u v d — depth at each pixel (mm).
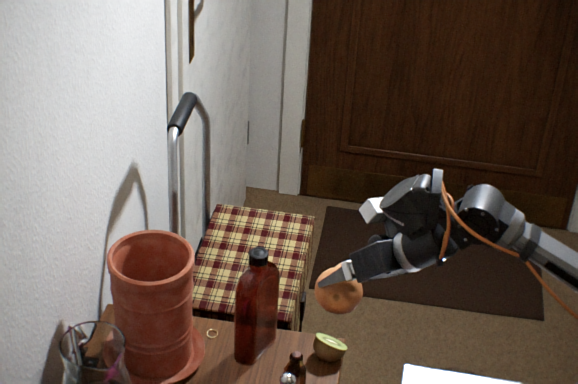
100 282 1770
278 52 3032
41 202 1412
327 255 3052
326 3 2899
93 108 1598
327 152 3194
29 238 1381
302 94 3085
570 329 2834
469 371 2678
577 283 1199
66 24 1417
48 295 1494
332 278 1353
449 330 2808
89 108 1577
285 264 1961
